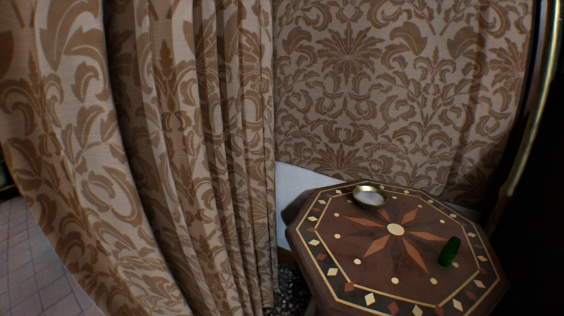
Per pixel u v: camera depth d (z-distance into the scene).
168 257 0.323
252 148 0.403
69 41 0.117
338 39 0.471
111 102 0.141
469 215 0.447
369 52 0.444
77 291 0.593
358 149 0.543
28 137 0.128
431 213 0.360
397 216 0.362
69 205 0.178
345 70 0.491
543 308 0.195
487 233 0.305
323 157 0.609
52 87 0.137
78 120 0.145
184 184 0.276
